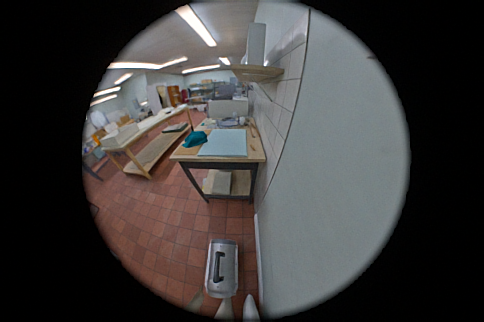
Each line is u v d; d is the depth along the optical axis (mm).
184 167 662
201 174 1555
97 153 1339
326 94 130
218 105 1130
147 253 500
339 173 119
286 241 262
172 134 2326
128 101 2525
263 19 360
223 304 215
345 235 80
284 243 273
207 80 4875
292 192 280
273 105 442
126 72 1226
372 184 61
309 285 91
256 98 1004
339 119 113
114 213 653
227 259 505
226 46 1820
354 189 87
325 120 146
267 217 542
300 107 228
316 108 166
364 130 72
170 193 1204
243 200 1243
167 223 862
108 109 1681
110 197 805
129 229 610
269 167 542
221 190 1038
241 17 676
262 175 727
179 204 1098
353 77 66
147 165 1351
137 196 1024
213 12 505
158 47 981
